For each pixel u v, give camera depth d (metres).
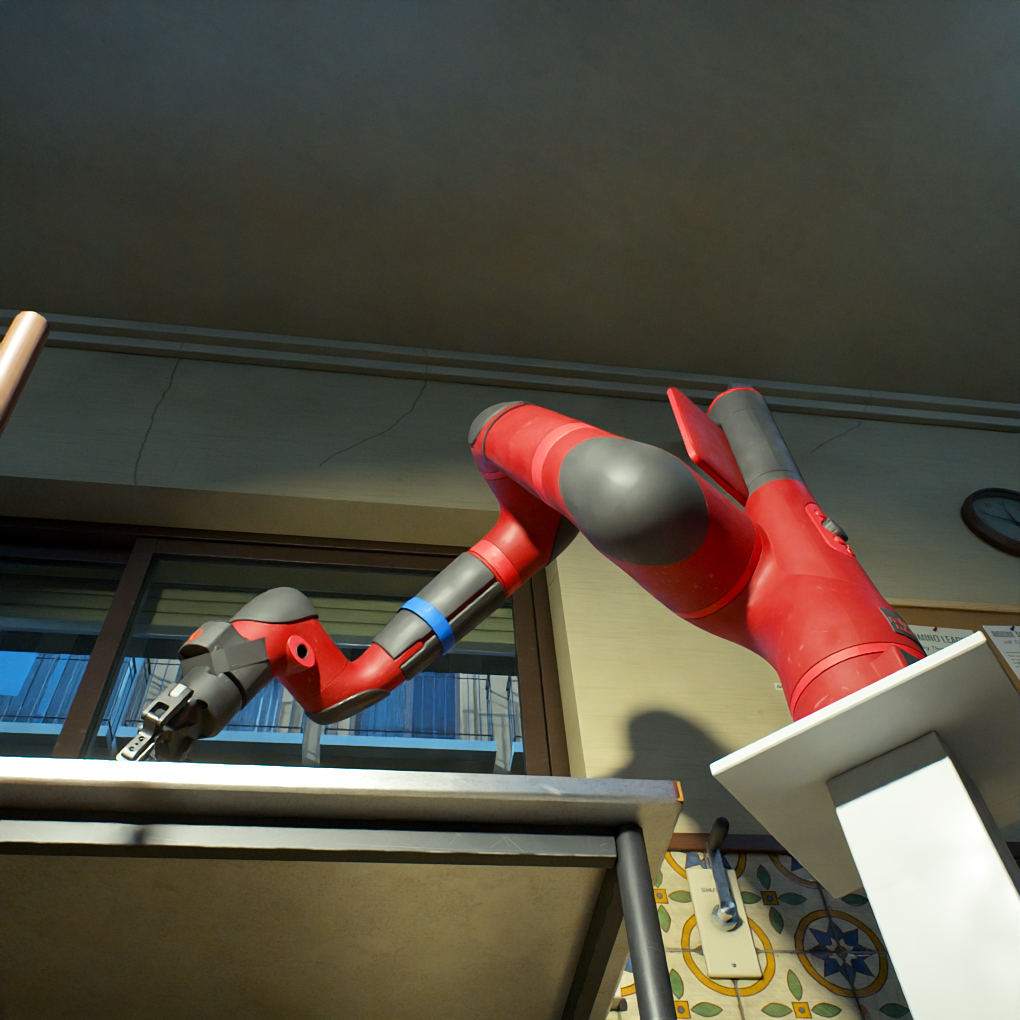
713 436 1.225
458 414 2.938
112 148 2.694
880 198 2.927
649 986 0.855
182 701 1.111
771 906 1.757
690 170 2.839
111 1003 1.121
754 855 1.838
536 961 1.130
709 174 2.849
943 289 3.117
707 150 2.808
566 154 2.788
